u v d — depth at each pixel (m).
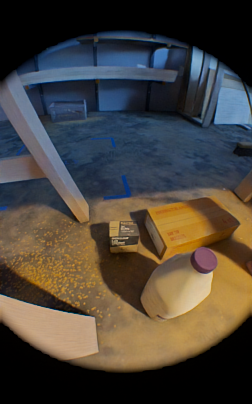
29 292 0.429
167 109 2.111
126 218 0.657
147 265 0.511
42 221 0.632
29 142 0.364
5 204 0.695
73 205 0.551
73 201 0.538
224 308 0.406
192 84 1.729
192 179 0.883
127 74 1.403
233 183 0.873
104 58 1.553
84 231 0.603
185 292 0.252
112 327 0.379
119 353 0.332
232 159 1.104
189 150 1.168
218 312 0.399
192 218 0.545
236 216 0.680
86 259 0.521
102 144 1.190
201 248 0.252
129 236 0.468
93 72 1.342
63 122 1.604
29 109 0.354
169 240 0.477
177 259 0.294
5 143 1.223
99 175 0.884
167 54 1.593
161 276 0.289
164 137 1.340
